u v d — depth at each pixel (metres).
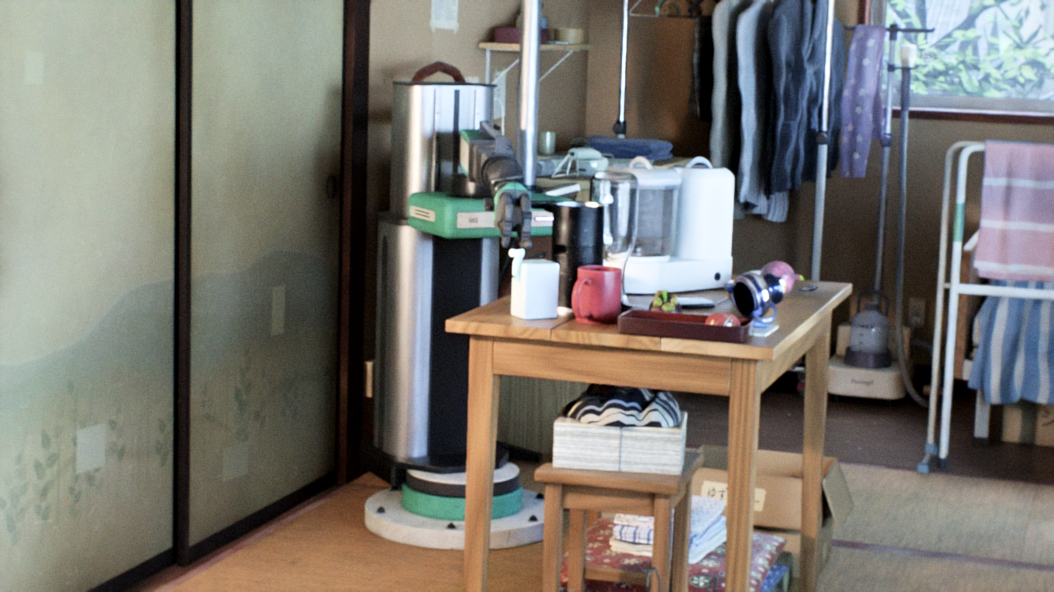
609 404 3.351
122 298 3.866
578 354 3.283
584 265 3.442
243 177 4.276
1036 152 5.117
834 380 6.190
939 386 6.249
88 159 3.699
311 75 4.587
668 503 3.306
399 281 4.529
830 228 6.633
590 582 3.635
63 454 3.693
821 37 6.347
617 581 3.573
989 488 5.104
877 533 4.607
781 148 6.243
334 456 4.901
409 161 4.506
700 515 3.741
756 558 3.776
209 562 4.179
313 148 4.630
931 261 6.533
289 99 4.478
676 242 3.804
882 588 4.154
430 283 4.537
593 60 6.838
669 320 3.295
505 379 5.343
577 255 3.437
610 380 3.270
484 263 4.595
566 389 5.286
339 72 4.746
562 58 6.199
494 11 5.815
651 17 6.748
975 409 6.181
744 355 3.151
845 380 6.174
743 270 6.754
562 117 6.592
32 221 3.526
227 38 4.150
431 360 4.566
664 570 3.323
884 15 6.569
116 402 3.874
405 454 4.582
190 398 4.111
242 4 4.207
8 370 3.487
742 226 6.735
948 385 5.281
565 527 4.571
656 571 3.105
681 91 6.746
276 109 4.414
